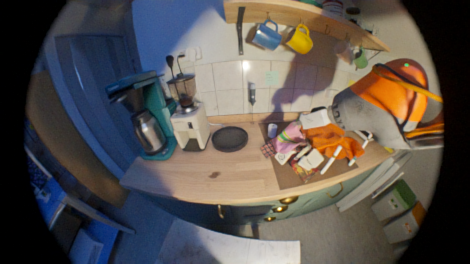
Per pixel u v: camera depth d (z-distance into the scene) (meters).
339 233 0.528
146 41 0.385
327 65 0.465
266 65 0.489
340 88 0.526
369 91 0.101
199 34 0.405
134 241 0.553
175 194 0.305
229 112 0.643
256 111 0.639
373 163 0.276
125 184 0.311
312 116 0.243
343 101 0.161
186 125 0.399
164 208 0.511
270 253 0.169
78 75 0.426
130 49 1.013
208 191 0.319
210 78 0.527
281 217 0.684
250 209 0.431
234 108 0.628
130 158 1.212
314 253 0.473
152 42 0.395
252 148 0.474
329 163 0.279
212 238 0.213
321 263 0.377
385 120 0.083
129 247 0.481
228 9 0.246
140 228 0.689
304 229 0.685
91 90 0.614
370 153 0.324
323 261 0.384
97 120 0.735
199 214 0.541
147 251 0.513
